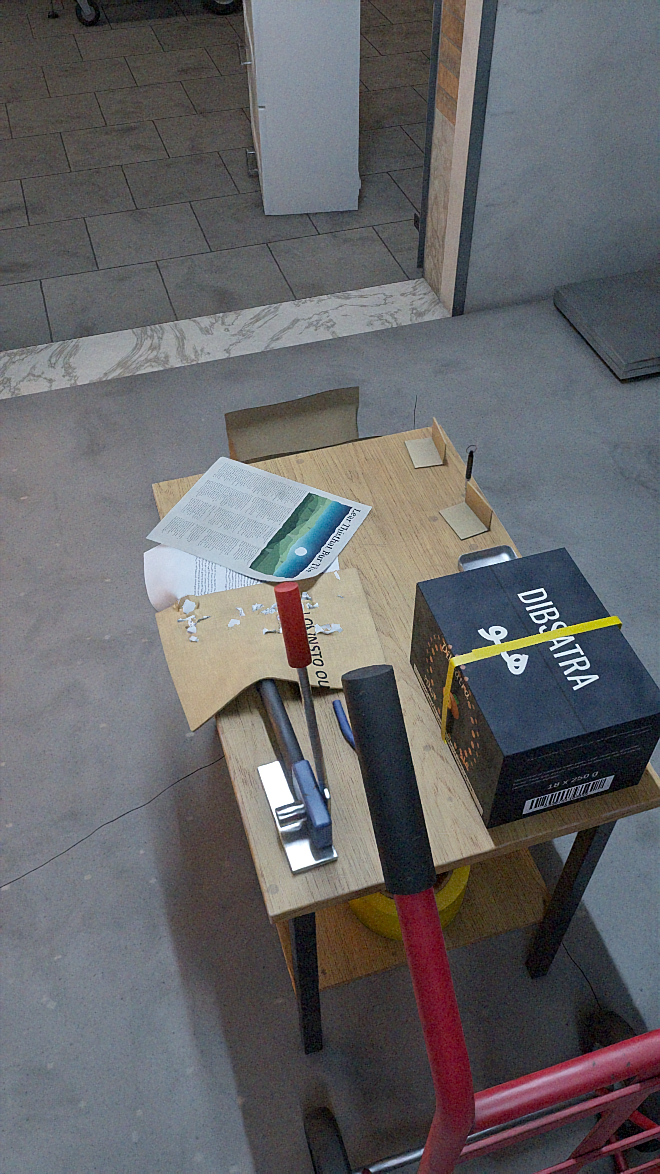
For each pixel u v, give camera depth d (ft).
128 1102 4.931
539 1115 4.564
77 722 6.526
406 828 1.772
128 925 5.563
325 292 10.226
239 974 5.366
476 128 8.449
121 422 8.751
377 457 5.052
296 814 3.477
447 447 5.101
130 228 11.230
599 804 3.655
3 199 11.764
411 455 5.045
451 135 8.858
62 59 14.946
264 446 6.715
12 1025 5.194
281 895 3.423
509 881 5.032
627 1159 4.734
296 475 4.961
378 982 5.328
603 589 7.298
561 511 7.887
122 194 11.820
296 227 11.202
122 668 6.836
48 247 10.947
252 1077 5.005
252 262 10.669
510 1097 1.990
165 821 6.013
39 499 8.057
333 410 6.787
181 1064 5.052
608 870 5.760
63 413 8.851
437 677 3.756
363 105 13.600
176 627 4.283
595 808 3.643
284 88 10.342
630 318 9.349
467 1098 1.867
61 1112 4.903
